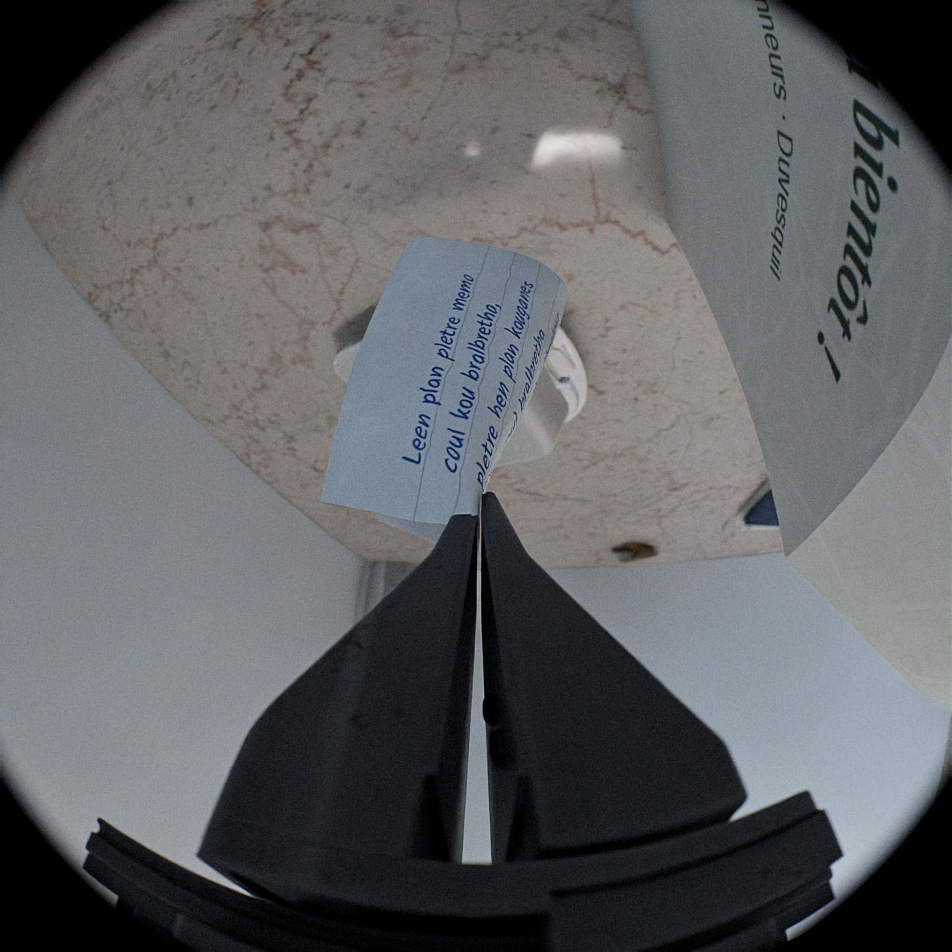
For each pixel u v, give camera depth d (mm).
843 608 82
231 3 70
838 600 83
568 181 177
